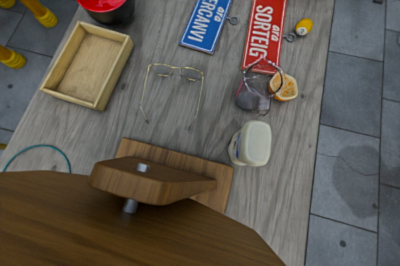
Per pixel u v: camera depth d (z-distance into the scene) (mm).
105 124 413
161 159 375
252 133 261
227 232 166
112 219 127
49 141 404
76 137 406
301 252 353
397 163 1135
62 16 1394
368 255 1019
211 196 358
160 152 379
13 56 1226
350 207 1076
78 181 202
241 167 391
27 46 1332
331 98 1236
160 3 492
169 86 435
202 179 262
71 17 1392
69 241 89
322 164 1133
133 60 451
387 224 1055
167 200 134
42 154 398
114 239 102
